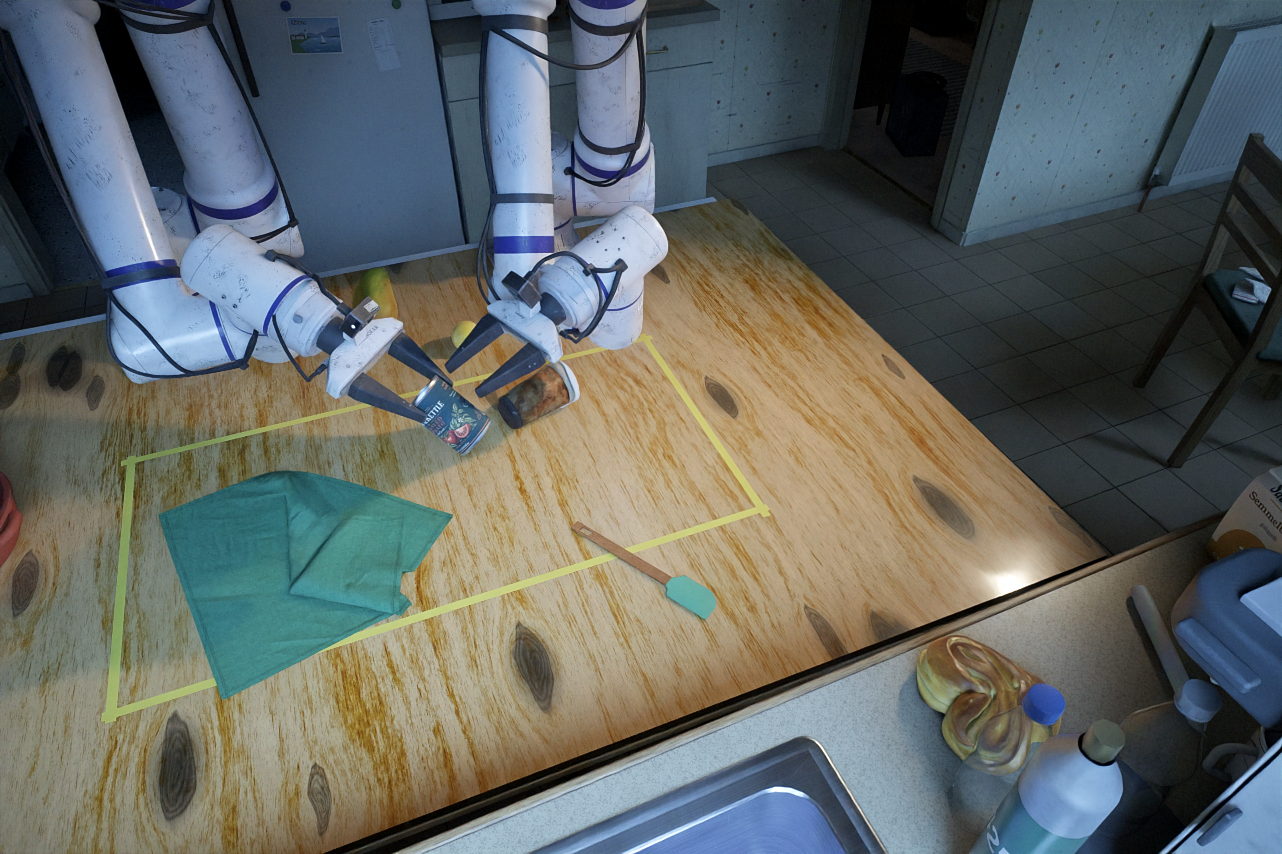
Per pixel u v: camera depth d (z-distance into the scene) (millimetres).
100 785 1033
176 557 1299
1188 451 2443
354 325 1083
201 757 1059
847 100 4007
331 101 2577
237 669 1152
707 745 903
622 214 1246
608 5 1316
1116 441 2576
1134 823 820
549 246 1330
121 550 1310
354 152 2700
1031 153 3289
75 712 1105
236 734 1082
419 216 2925
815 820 865
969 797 861
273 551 1307
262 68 2445
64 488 1411
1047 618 1025
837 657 1167
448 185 2896
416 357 1170
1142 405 2703
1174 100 3430
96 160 1110
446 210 2951
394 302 1711
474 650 1176
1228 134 3525
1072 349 2929
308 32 2434
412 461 1459
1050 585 1062
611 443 1494
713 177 3938
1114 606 1038
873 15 3947
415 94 2663
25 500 1390
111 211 1121
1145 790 845
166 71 1283
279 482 1397
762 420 1540
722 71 3749
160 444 1492
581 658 1166
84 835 988
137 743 1073
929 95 3911
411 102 2674
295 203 2726
